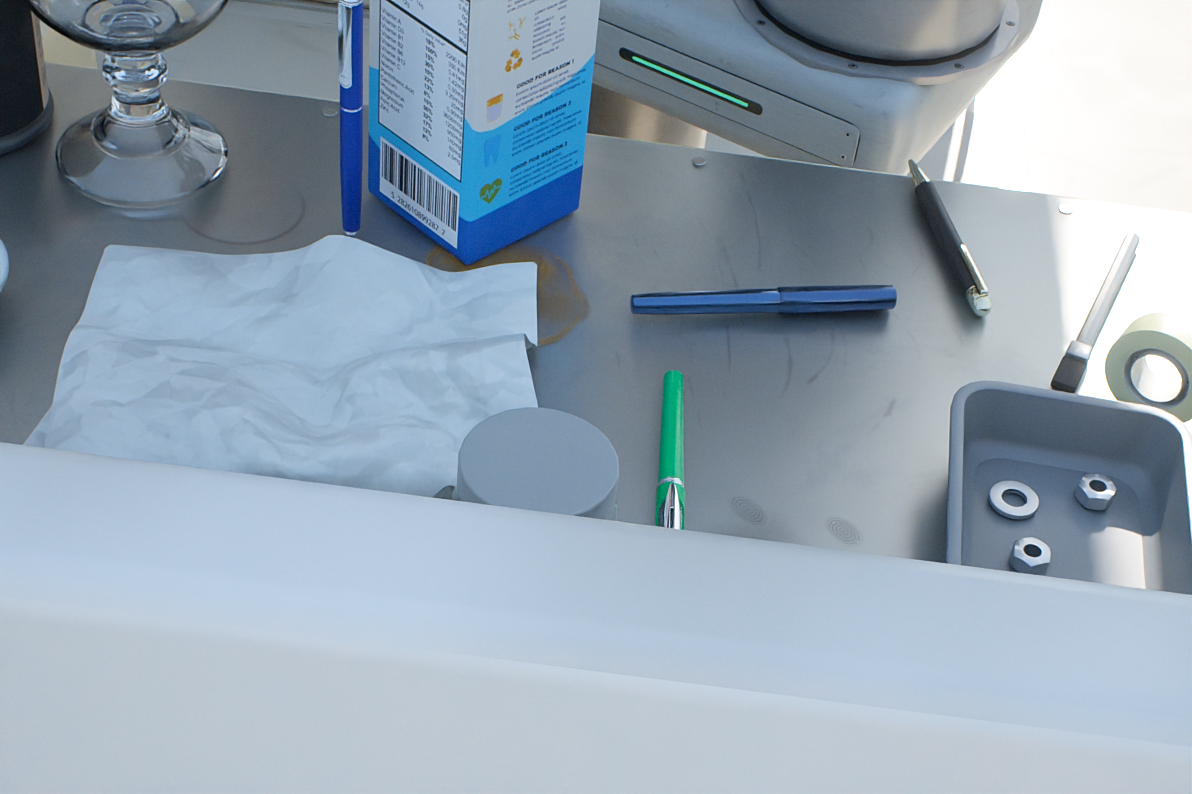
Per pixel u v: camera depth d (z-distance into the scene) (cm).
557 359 100.6
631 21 125.0
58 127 109.5
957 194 113.7
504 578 62.7
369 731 64.2
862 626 62.9
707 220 109.7
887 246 109.7
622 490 94.7
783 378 101.4
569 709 62.7
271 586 61.6
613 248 107.2
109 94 112.0
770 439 98.2
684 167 112.8
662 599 62.8
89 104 111.2
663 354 101.7
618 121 141.4
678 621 62.2
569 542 64.0
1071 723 61.8
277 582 61.7
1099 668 62.7
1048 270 109.7
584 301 103.9
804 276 107.2
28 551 61.5
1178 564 92.0
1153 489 97.6
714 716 62.3
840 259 108.5
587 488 83.7
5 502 62.8
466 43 95.7
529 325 100.9
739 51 122.4
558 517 65.0
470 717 63.3
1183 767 62.3
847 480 96.7
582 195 110.1
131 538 62.3
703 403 99.5
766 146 125.5
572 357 100.8
